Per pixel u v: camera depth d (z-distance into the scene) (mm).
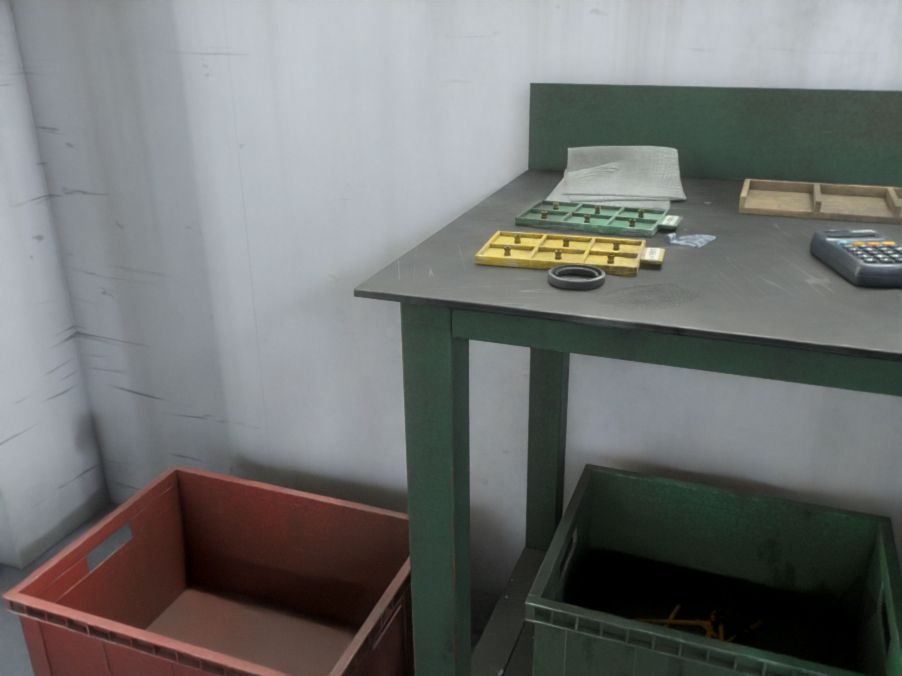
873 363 621
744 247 824
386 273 765
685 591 1217
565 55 1152
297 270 1445
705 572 1193
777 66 1062
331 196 1367
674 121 1109
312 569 1452
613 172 1083
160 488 1451
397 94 1261
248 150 1392
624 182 1064
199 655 1064
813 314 653
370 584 1414
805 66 1051
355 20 1243
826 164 1061
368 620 1118
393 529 1351
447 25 1196
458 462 810
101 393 1737
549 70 1167
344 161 1335
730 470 1288
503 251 811
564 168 1186
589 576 1269
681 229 889
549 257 790
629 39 1114
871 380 626
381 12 1224
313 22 1268
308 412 1553
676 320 646
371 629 1104
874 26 1009
